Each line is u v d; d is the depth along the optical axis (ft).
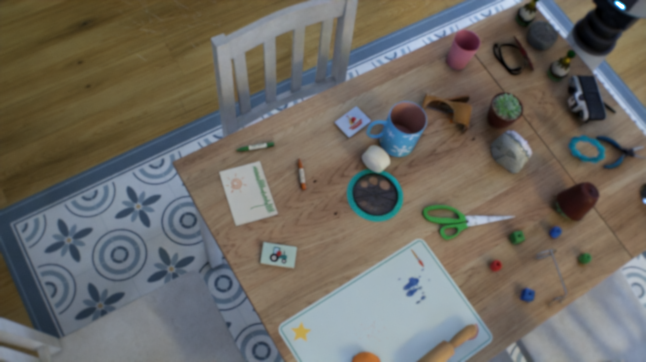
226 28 8.688
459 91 5.701
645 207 5.430
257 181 5.110
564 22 9.448
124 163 7.692
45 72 8.092
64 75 8.104
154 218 7.449
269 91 5.934
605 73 9.135
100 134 7.819
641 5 5.750
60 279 7.025
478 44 5.574
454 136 5.499
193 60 8.414
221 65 5.133
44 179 7.493
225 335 5.527
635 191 5.485
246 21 8.774
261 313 4.681
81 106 7.948
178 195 7.602
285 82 8.427
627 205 5.417
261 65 8.501
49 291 6.956
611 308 6.035
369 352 4.575
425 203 5.203
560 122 5.692
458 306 4.865
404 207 5.166
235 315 7.092
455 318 4.823
